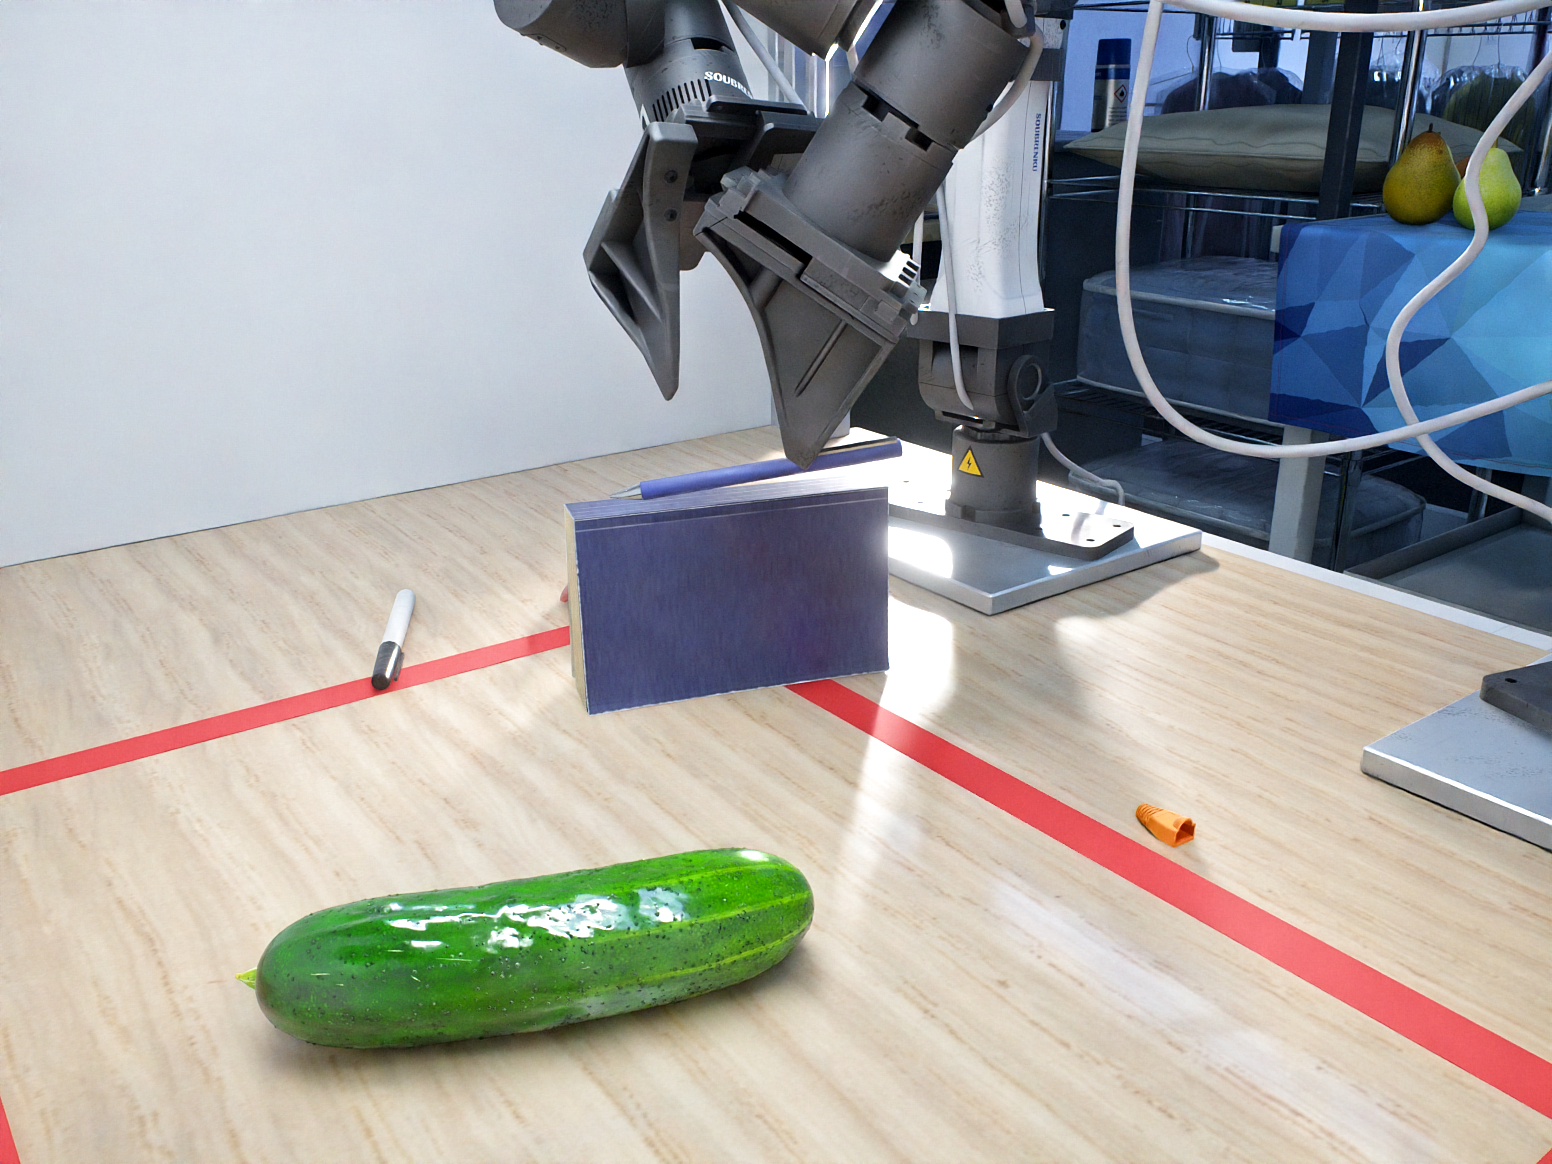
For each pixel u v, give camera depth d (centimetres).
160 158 94.5
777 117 61.1
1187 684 76.1
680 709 73.6
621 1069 46.9
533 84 109.0
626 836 61.3
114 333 95.9
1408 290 145.7
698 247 66.8
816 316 59.6
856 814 63.0
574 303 116.8
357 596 90.0
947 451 268.7
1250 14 44.6
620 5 62.0
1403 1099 45.2
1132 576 92.5
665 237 60.6
